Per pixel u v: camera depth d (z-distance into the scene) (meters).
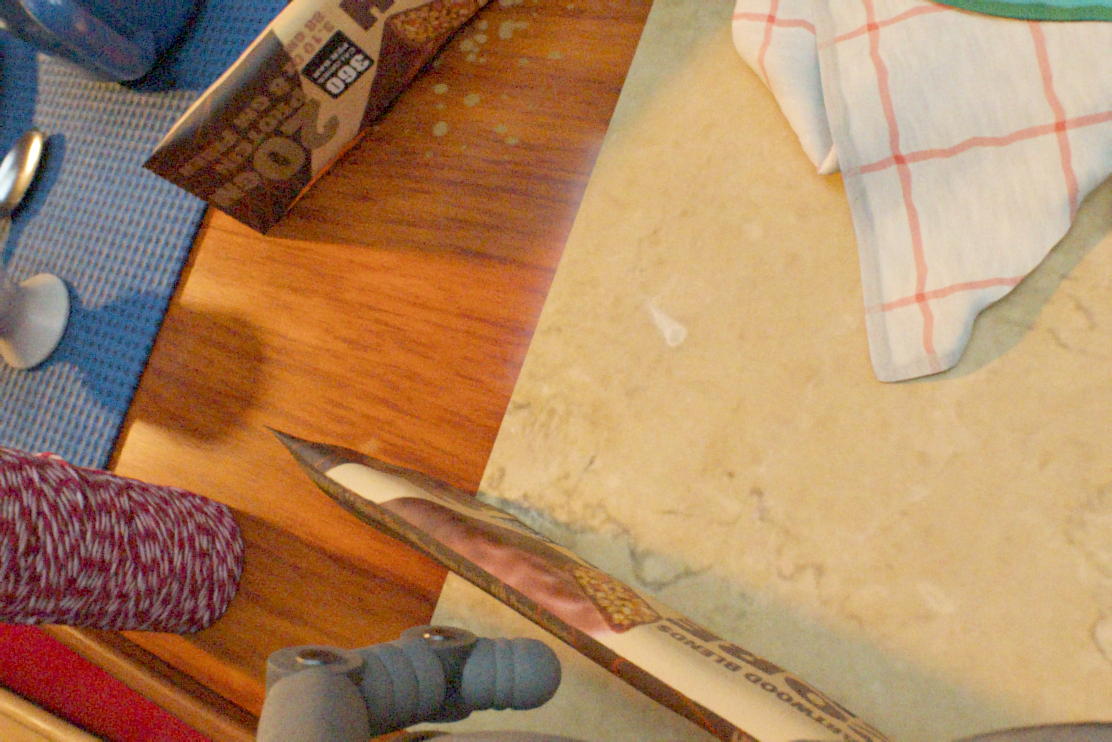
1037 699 0.222
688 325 0.287
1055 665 0.223
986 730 0.225
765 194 0.289
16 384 0.408
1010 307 0.251
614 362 0.293
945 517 0.243
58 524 0.268
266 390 0.351
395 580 0.307
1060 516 0.232
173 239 0.391
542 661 0.159
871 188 0.267
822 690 0.243
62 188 0.432
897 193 0.265
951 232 0.260
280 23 0.316
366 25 0.327
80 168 0.431
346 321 0.345
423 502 0.241
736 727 0.193
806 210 0.282
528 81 0.342
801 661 0.247
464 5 0.347
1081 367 0.239
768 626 0.253
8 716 0.649
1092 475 0.231
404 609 0.303
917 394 0.254
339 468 0.253
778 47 0.281
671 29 0.319
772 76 0.282
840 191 0.279
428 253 0.338
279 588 0.325
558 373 0.300
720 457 0.271
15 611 0.266
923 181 0.262
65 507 0.272
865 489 0.253
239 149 0.334
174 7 0.408
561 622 0.215
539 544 0.242
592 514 0.282
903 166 0.262
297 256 0.363
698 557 0.266
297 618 0.318
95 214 0.417
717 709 0.196
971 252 0.256
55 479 0.275
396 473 0.268
